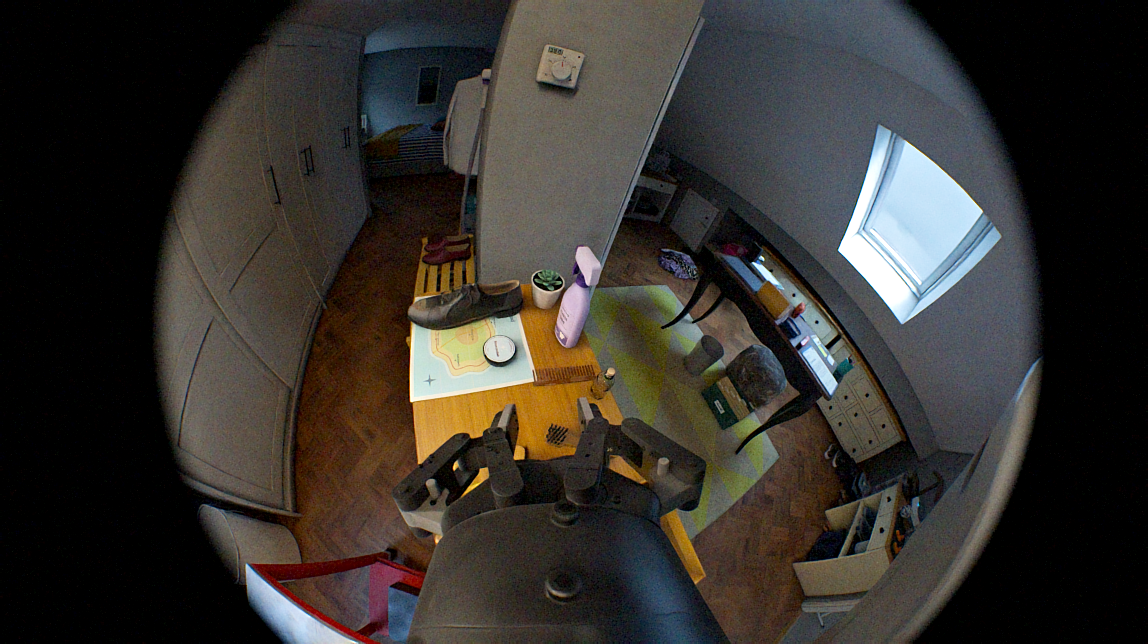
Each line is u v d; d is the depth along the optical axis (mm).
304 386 836
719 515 1164
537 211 625
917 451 914
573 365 588
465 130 1273
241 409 299
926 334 816
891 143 602
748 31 702
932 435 796
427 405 414
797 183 1546
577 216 687
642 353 1868
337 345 1096
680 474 90
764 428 1307
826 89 643
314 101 505
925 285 889
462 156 1411
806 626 514
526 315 644
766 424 1295
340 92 724
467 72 3230
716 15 687
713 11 655
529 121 431
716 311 2612
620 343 1868
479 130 1009
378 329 1294
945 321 596
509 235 647
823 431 1888
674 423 1541
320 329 1089
